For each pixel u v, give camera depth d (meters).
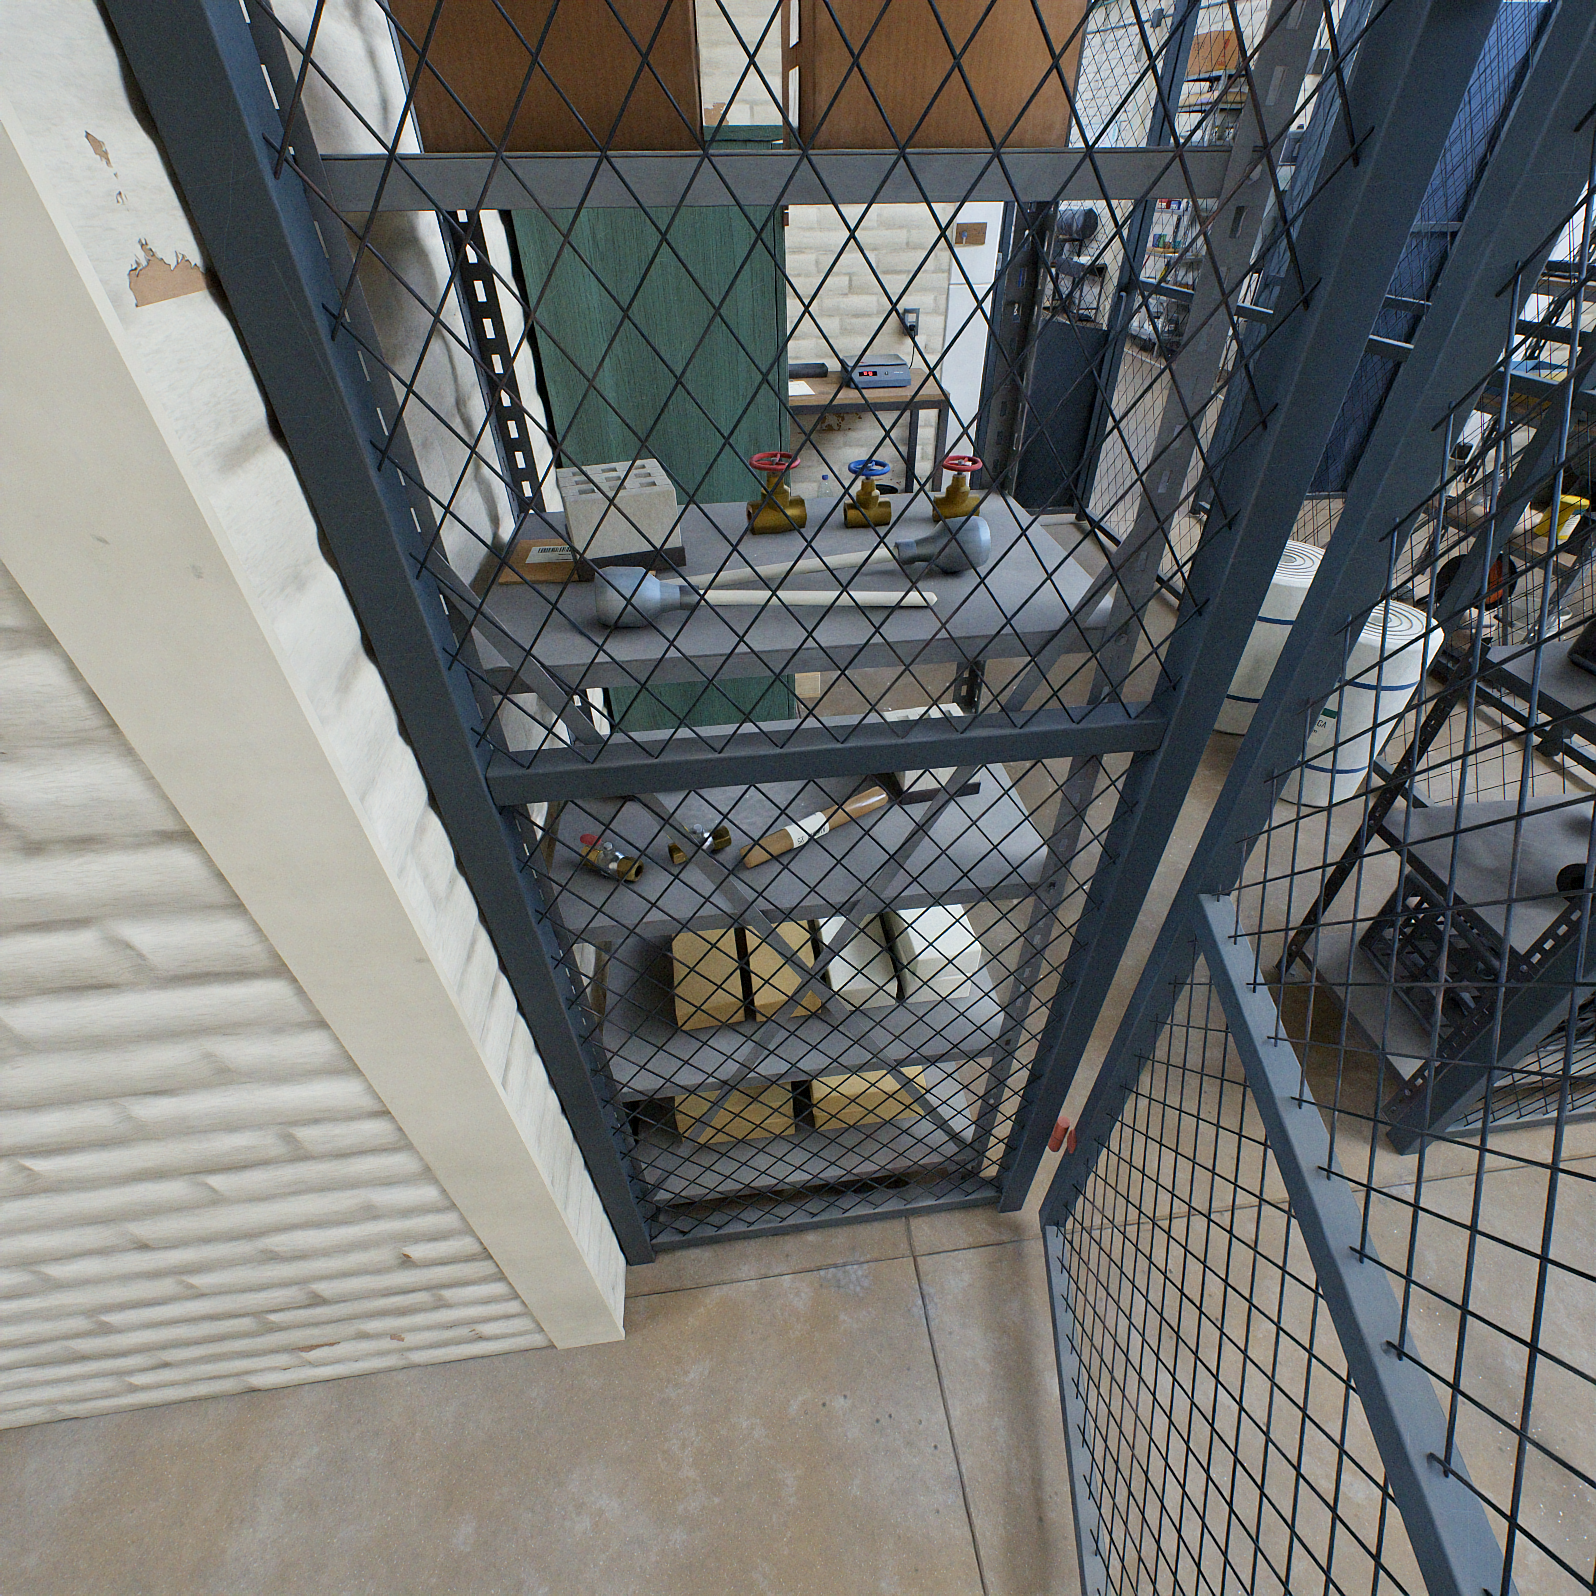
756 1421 1.312
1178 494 0.706
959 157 0.533
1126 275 3.794
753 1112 1.505
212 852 0.595
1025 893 1.042
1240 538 0.671
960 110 0.624
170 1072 0.760
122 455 0.419
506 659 0.719
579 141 0.606
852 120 0.615
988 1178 1.545
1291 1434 1.293
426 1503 1.235
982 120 0.479
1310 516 4.608
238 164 0.439
